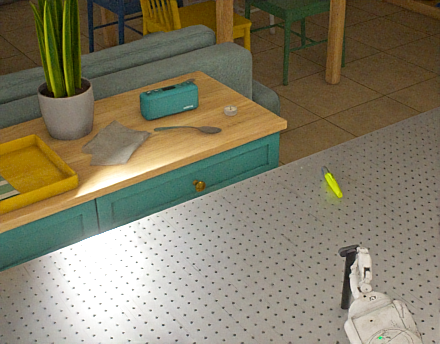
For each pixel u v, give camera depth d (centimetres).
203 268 155.6
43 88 195.1
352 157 194.5
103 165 182.9
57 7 179.2
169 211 174.4
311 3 392.4
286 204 175.9
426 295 146.8
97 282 152.3
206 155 189.5
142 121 203.1
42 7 183.1
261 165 207.0
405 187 181.4
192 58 241.5
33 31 492.2
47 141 194.3
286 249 161.1
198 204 176.7
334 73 405.4
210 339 137.4
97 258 159.3
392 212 172.2
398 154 195.4
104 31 461.1
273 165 208.9
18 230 167.1
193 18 375.4
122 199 182.3
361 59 438.9
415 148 198.0
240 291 149.0
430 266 154.7
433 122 210.8
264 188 182.3
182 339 137.5
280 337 137.5
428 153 195.6
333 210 173.4
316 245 161.8
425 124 209.9
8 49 464.8
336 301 145.8
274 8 392.4
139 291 149.6
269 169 208.6
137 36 479.6
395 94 396.1
